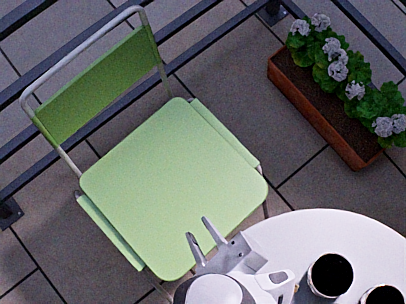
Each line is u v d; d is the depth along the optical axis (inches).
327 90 71.42
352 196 76.47
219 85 80.77
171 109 60.00
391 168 77.75
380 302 41.73
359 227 45.67
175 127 59.43
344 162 77.86
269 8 82.58
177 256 55.55
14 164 76.73
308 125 79.32
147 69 54.51
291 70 76.14
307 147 78.37
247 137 78.60
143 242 55.87
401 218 75.69
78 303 71.51
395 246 45.25
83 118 52.44
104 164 58.10
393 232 45.59
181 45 82.49
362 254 45.02
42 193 75.65
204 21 83.74
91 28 53.71
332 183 76.95
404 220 75.62
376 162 77.96
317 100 74.92
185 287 25.71
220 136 59.25
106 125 78.67
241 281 30.83
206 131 59.37
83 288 72.10
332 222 45.75
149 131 59.24
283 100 80.33
